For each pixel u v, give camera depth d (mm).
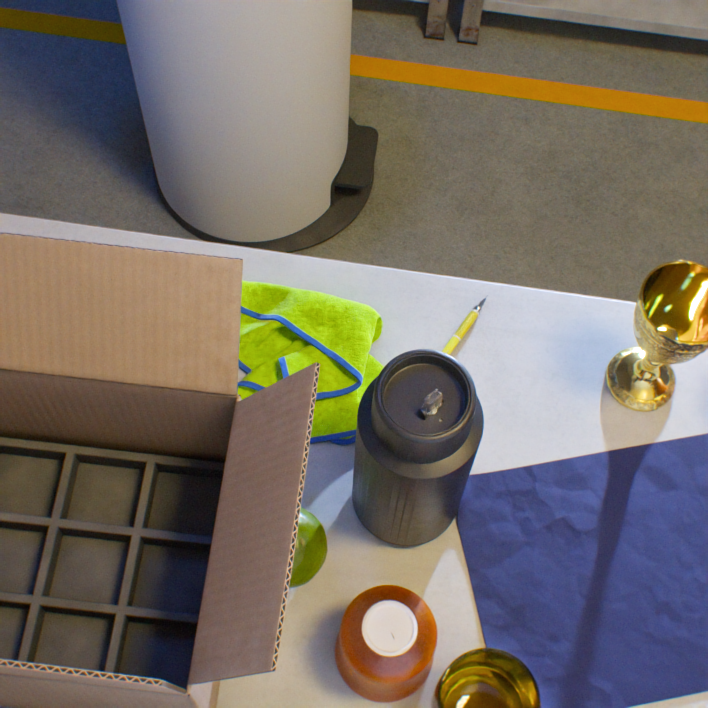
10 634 924
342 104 1848
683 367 1071
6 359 853
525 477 1019
